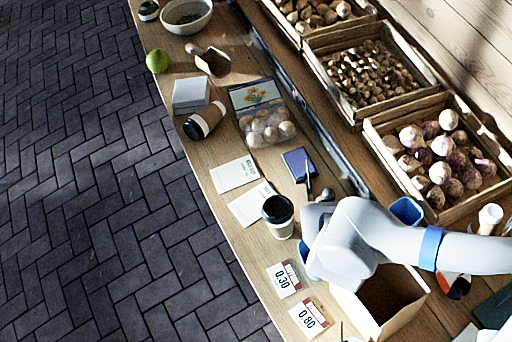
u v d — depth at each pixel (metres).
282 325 0.783
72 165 1.545
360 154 1.010
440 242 0.404
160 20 1.036
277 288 0.810
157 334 1.392
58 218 1.422
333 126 1.026
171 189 1.660
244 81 1.015
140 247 1.514
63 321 1.266
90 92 1.728
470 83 1.068
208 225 1.648
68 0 1.949
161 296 1.458
